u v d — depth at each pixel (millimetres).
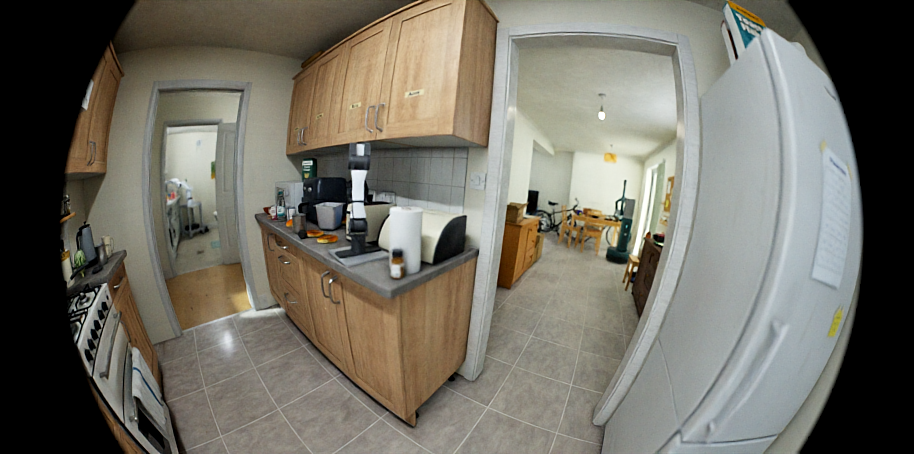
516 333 1981
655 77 1304
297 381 1133
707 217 565
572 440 925
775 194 201
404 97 953
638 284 2518
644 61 1158
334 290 999
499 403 1234
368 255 954
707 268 520
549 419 1094
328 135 1292
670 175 2768
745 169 324
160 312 808
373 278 780
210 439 447
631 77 1470
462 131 908
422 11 817
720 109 417
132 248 581
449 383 1381
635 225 5161
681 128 687
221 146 2029
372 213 1110
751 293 265
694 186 665
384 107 1012
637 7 583
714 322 400
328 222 1300
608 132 3417
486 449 914
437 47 826
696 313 525
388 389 949
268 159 1621
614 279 3321
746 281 295
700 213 627
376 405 1125
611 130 3254
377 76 1011
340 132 1231
